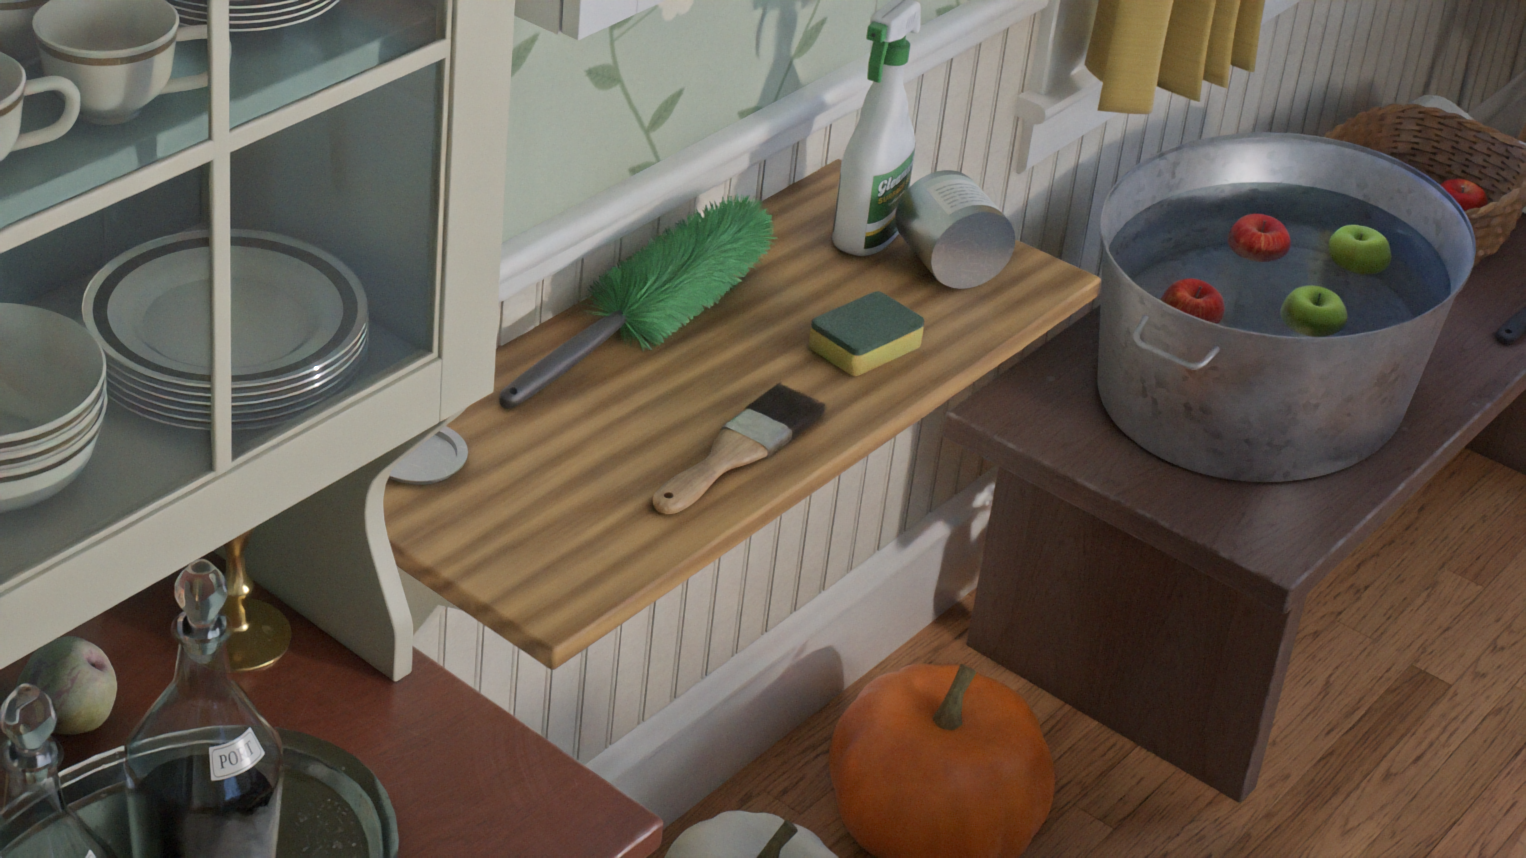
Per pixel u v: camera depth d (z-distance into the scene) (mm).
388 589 1903
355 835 1777
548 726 2670
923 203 2443
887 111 2442
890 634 3184
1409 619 3269
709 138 2478
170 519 1550
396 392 1671
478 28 1594
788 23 2513
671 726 2851
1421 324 2794
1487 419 3022
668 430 2228
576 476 2167
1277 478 2859
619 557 2067
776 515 2147
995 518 3118
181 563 1574
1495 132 3388
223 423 1558
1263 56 3417
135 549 1537
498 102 1636
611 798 1816
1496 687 3149
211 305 1514
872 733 2831
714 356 2334
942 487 3168
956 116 2832
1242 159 3153
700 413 2252
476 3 1583
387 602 1902
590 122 2328
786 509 2156
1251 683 2896
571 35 1922
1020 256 2498
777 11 2491
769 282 2451
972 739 2815
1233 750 2946
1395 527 3447
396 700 1909
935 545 3175
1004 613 3155
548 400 2269
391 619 1904
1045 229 3110
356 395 1648
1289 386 2776
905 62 2429
